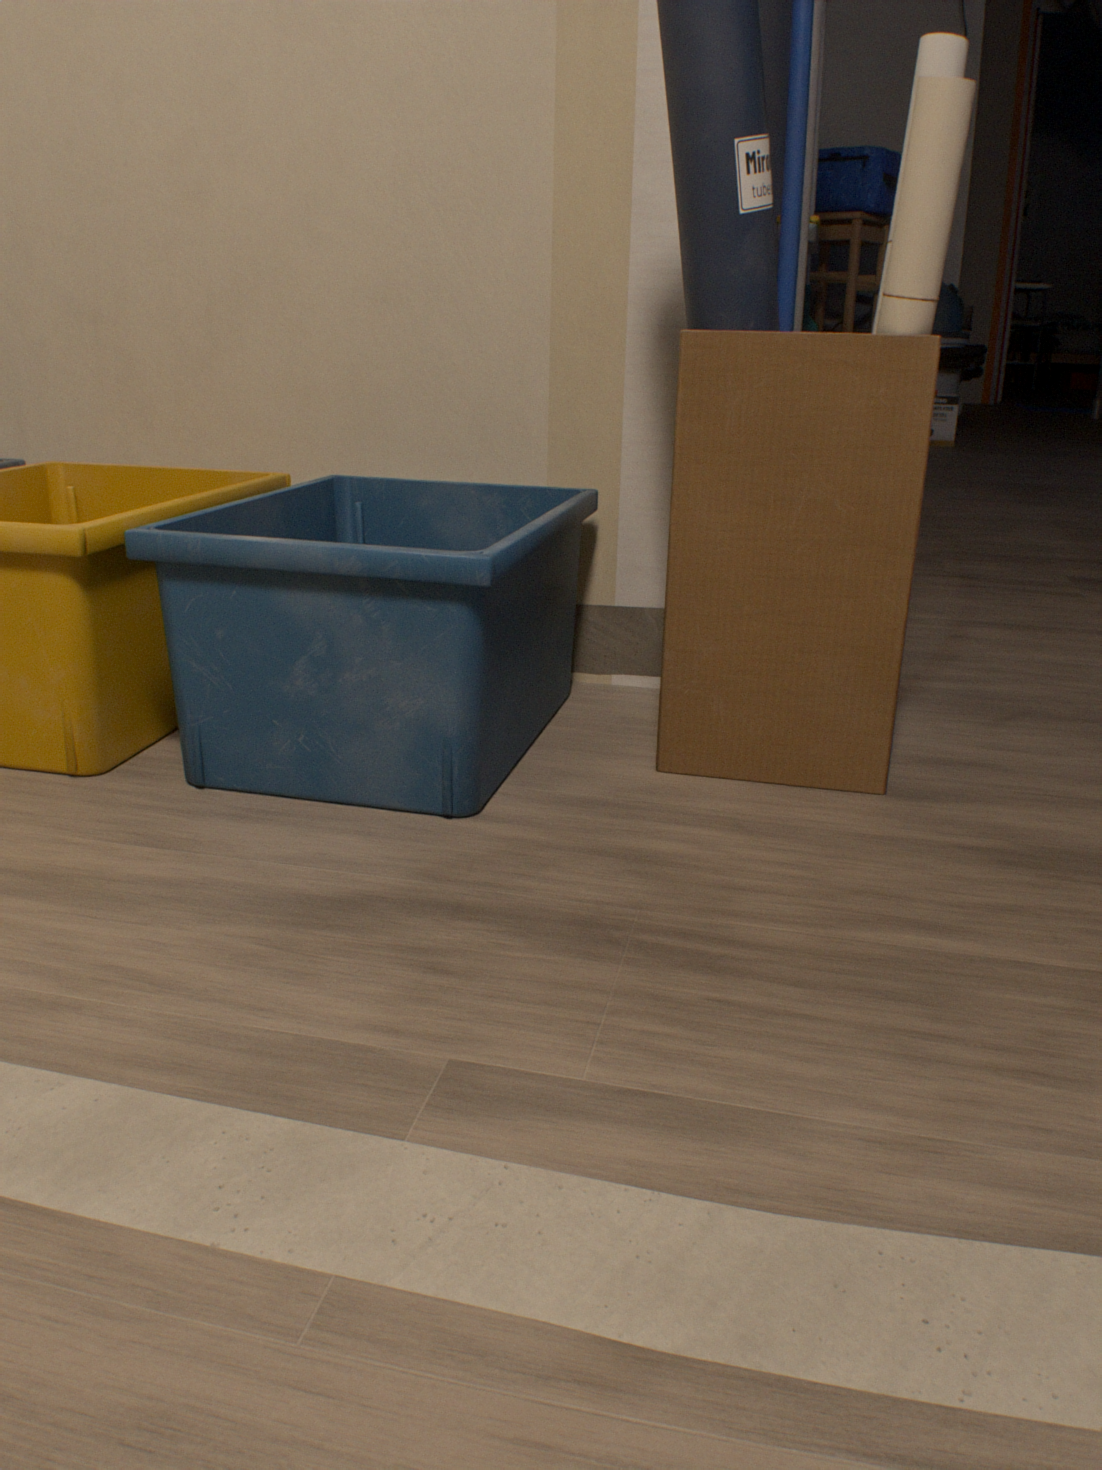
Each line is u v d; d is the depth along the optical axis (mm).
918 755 1096
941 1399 428
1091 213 10502
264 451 1313
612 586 1265
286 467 1313
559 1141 566
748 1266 491
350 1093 598
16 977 697
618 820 937
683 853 880
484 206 1178
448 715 901
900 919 788
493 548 870
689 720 1019
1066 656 1447
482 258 1194
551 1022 662
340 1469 399
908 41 4327
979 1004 689
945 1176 547
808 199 1721
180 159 1236
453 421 1252
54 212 1287
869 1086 612
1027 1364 442
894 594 946
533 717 1089
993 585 1852
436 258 1205
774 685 992
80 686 972
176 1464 398
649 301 1168
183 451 1337
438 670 891
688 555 975
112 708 1006
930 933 770
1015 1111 594
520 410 1231
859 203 3761
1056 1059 637
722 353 921
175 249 1267
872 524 933
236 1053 629
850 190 3765
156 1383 430
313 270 1239
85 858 853
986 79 6339
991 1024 669
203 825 913
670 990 697
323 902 794
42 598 949
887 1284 482
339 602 892
